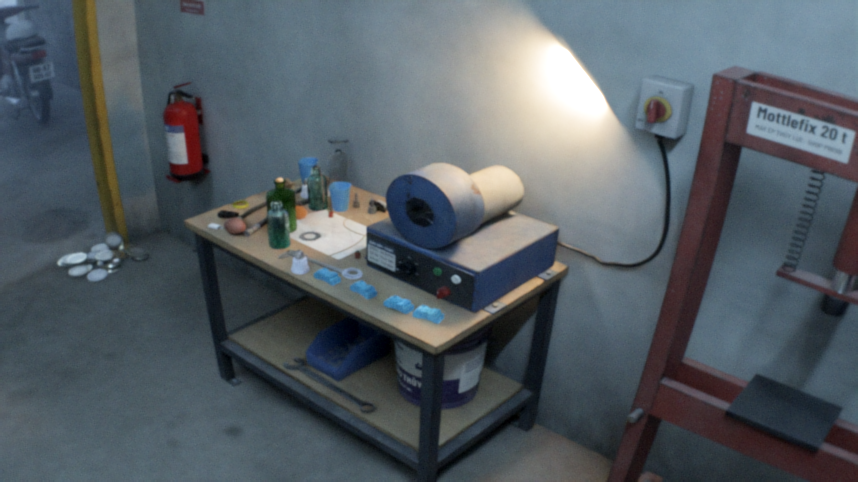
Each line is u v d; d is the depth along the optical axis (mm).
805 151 1266
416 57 2300
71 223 3979
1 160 4838
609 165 2025
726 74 1336
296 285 2157
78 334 3049
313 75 2640
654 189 1963
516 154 2216
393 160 2561
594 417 2457
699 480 2262
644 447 1923
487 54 2125
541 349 2400
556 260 2288
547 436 2597
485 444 2559
